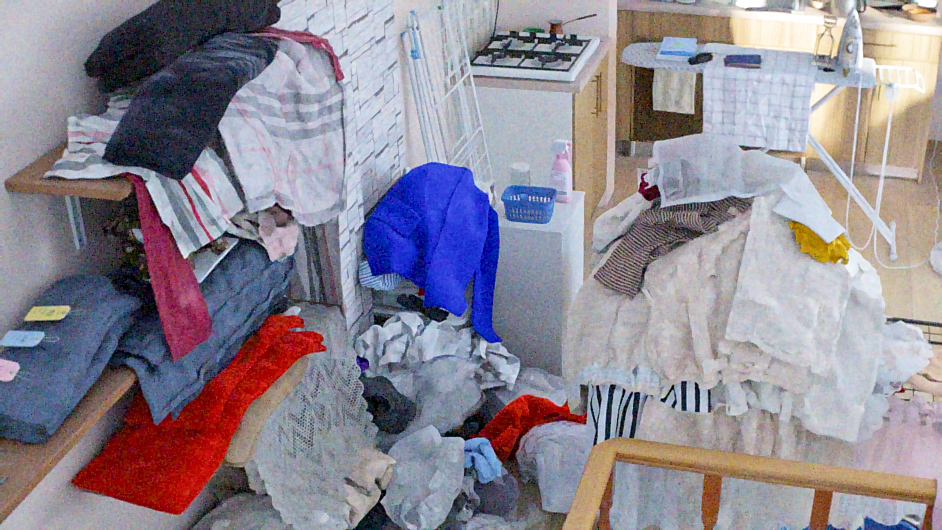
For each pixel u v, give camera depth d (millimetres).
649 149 6583
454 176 4249
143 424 2575
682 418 3015
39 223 2294
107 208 2527
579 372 3142
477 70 5046
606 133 5772
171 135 2135
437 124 5008
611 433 3055
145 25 2238
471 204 4203
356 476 3222
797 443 2961
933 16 5713
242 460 2569
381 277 4007
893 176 6247
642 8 6076
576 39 5333
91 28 2370
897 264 5392
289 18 3270
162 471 2470
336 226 3058
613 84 5812
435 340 4070
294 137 2730
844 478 2746
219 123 2290
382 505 3324
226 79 2274
